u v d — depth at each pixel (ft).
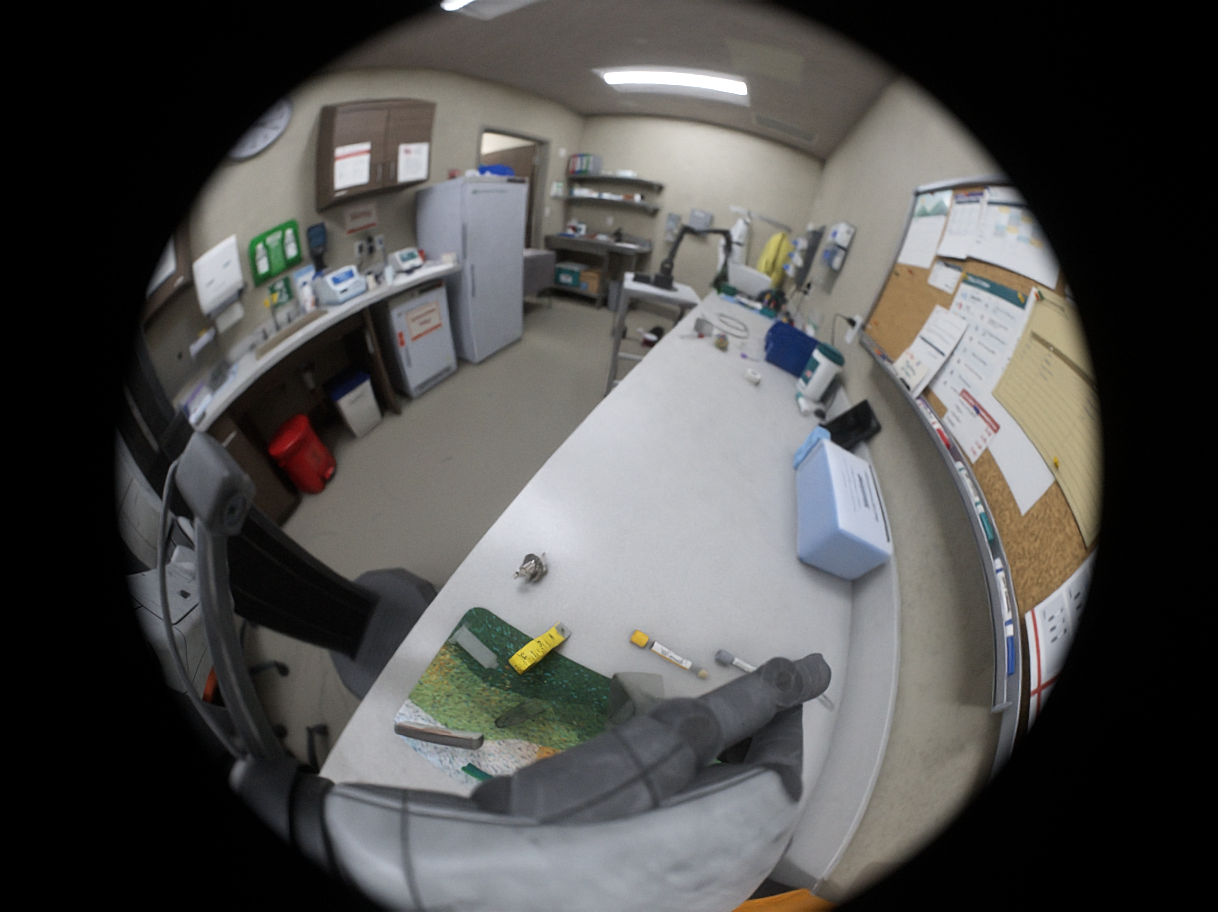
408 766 0.465
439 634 0.867
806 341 2.869
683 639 1.012
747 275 5.664
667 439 1.759
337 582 1.756
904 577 0.876
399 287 3.708
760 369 2.787
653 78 2.336
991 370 0.422
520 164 6.333
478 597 1.002
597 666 0.908
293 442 2.879
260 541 0.907
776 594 1.175
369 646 1.990
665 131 5.275
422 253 4.621
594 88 3.157
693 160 5.921
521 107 3.564
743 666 0.905
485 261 5.160
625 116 5.107
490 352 7.113
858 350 2.124
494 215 4.461
